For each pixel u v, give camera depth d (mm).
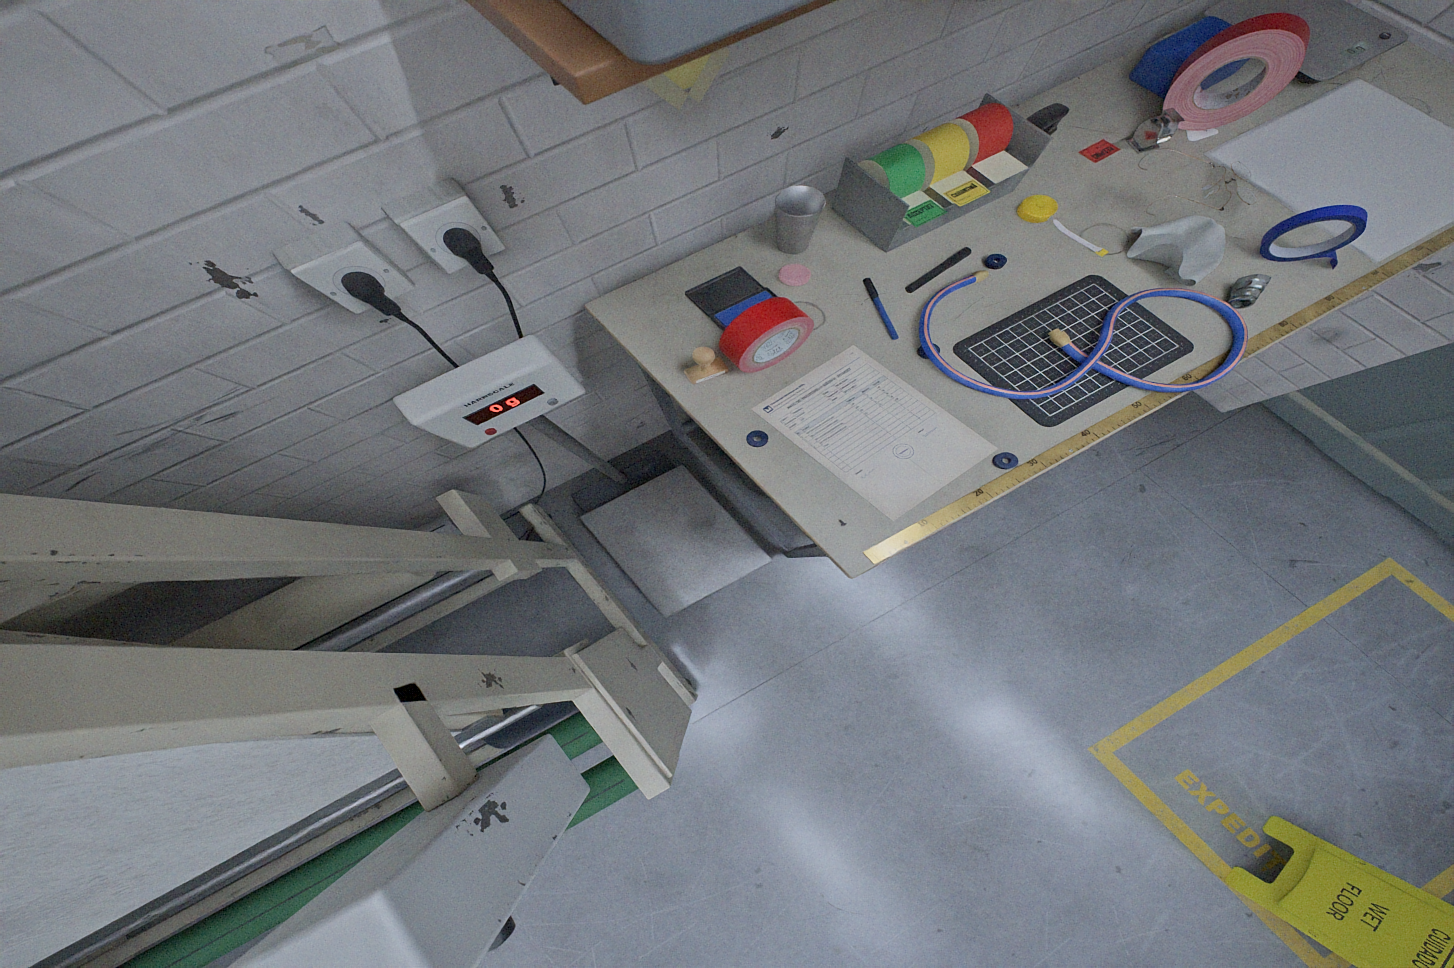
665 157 621
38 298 430
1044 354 698
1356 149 776
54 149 353
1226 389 1539
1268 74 697
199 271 474
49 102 331
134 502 717
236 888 1118
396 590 950
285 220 471
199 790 454
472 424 720
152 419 602
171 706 329
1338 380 1491
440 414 657
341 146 438
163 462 674
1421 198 749
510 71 449
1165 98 762
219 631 889
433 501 1233
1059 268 738
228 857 613
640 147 590
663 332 728
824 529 643
